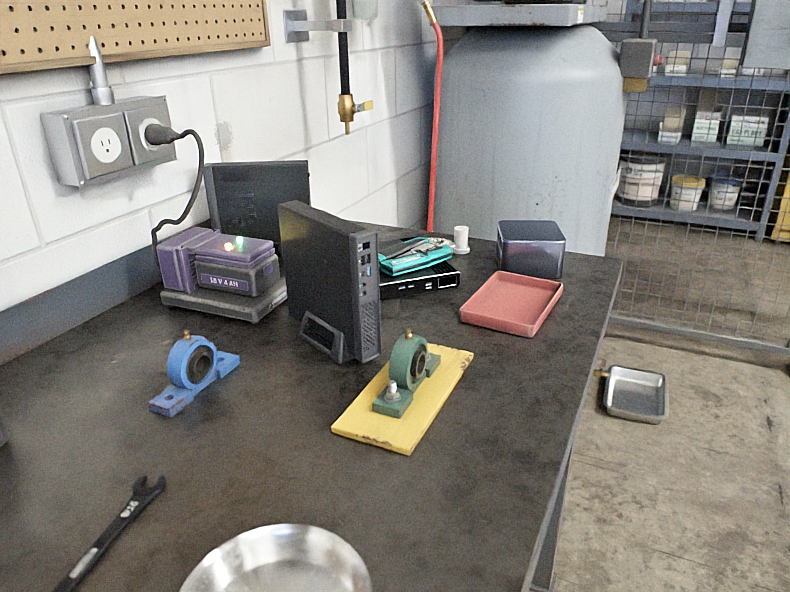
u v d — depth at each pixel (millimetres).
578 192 1725
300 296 867
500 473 610
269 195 1078
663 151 3603
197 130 1083
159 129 894
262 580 485
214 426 686
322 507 572
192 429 682
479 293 963
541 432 668
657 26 1992
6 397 743
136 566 512
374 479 605
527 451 640
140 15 895
